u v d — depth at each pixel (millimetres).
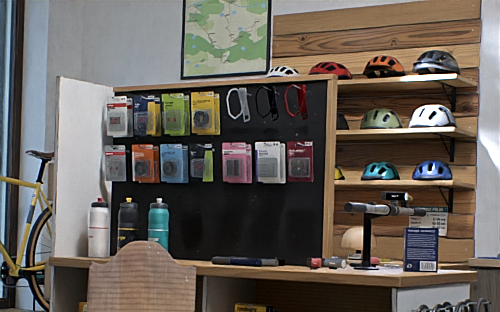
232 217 3758
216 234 3795
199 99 3745
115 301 3324
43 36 6361
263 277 3294
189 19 6147
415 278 3138
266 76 5526
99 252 3817
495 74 5142
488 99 5159
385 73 5386
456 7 5240
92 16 6569
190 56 6138
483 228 5161
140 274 3345
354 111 5539
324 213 3545
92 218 3823
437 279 3295
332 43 5619
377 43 5474
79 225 3912
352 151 5539
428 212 5295
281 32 5793
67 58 6502
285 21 5780
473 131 5180
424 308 3144
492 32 5155
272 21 5847
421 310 3114
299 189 3610
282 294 3641
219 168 3793
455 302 3483
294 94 3628
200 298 3830
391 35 5431
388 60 5176
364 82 5178
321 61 5651
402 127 5261
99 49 6533
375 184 5136
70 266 3735
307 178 3508
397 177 5228
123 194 4034
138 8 6369
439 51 5051
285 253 3635
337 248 5577
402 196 3450
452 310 3343
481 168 5172
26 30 6440
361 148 5510
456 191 5222
